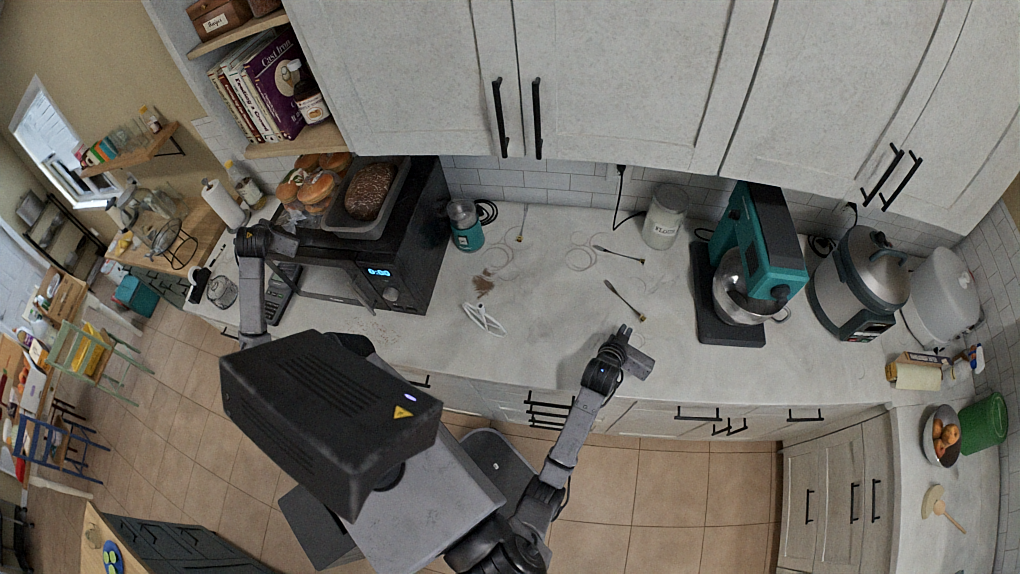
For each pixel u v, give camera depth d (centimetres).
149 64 87.1
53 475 146.9
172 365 209.0
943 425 60.3
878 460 74.7
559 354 99.1
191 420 185.3
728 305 83.9
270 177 139.1
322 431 25.0
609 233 118.8
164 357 213.2
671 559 130.6
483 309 92.1
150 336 225.2
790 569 99.5
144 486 157.1
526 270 114.5
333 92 62.4
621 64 50.7
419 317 109.4
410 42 53.0
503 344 102.4
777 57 40.8
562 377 95.6
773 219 73.6
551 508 66.8
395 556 38.2
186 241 143.6
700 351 94.5
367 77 59.8
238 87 68.4
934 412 60.9
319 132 82.7
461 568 40.8
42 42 59.7
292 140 82.7
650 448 161.4
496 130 65.8
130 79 92.1
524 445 169.7
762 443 152.2
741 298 96.2
